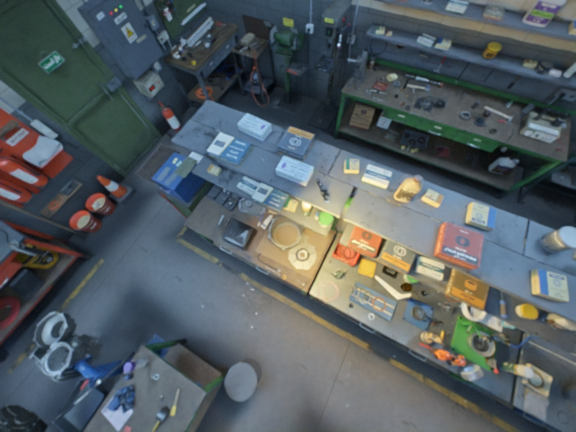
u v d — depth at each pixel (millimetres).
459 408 2351
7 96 2255
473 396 2382
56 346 1862
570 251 1301
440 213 1432
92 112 2973
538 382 1697
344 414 2382
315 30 3186
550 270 1268
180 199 2353
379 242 1656
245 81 4446
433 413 2347
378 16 2719
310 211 1781
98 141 3178
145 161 3803
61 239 3196
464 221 1403
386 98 2886
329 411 2399
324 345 2636
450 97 2834
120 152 3511
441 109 2768
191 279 3013
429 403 2380
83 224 3222
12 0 2050
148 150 3877
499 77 2626
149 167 3756
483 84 2780
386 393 2432
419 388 2433
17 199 2524
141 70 3068
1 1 2001
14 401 2586
